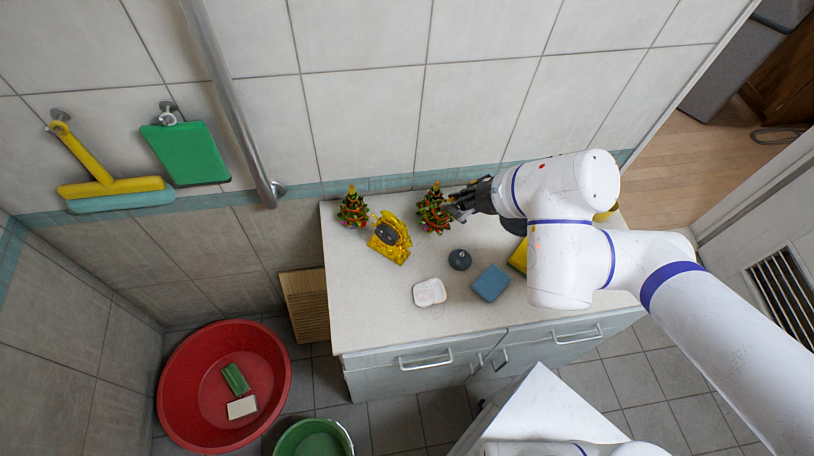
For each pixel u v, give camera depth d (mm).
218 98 818
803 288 1663
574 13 792
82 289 1233
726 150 2417
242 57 752
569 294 628
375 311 999
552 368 1607
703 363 489
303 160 1011
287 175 1048
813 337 1649
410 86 874
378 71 828
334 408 1599
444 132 1012
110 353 1331
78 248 1160
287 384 1495
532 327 1015
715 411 1656
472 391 1654
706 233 2003
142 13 658
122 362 1391
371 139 990
